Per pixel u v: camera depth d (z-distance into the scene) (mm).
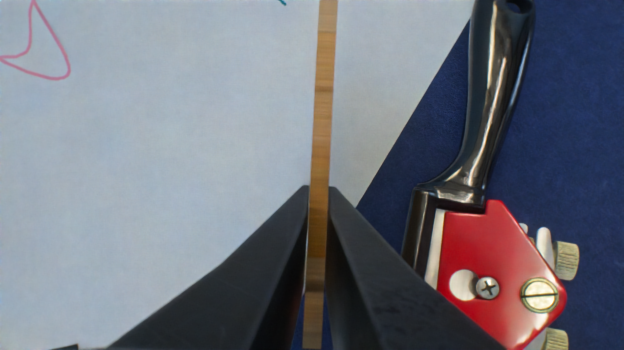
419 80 208
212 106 217
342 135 207
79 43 232
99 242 210
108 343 200
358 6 219
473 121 183
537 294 164
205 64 221
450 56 209
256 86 216
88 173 217
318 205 104
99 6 235
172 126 217
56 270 209
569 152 195
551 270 166
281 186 206
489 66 185
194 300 67
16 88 230
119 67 226
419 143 203
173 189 211
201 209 207
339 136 207
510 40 186
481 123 182
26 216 216
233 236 203
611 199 189
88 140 220
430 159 201
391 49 213
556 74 202
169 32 227
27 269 211
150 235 208
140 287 203
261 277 73
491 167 180
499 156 198
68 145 221
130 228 209
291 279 85
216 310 65
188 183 211
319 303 104
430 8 215
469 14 212
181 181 211
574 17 207
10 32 238
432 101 206
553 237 189
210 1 228
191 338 59
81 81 227
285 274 78
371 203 200
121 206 212
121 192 213
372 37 215
